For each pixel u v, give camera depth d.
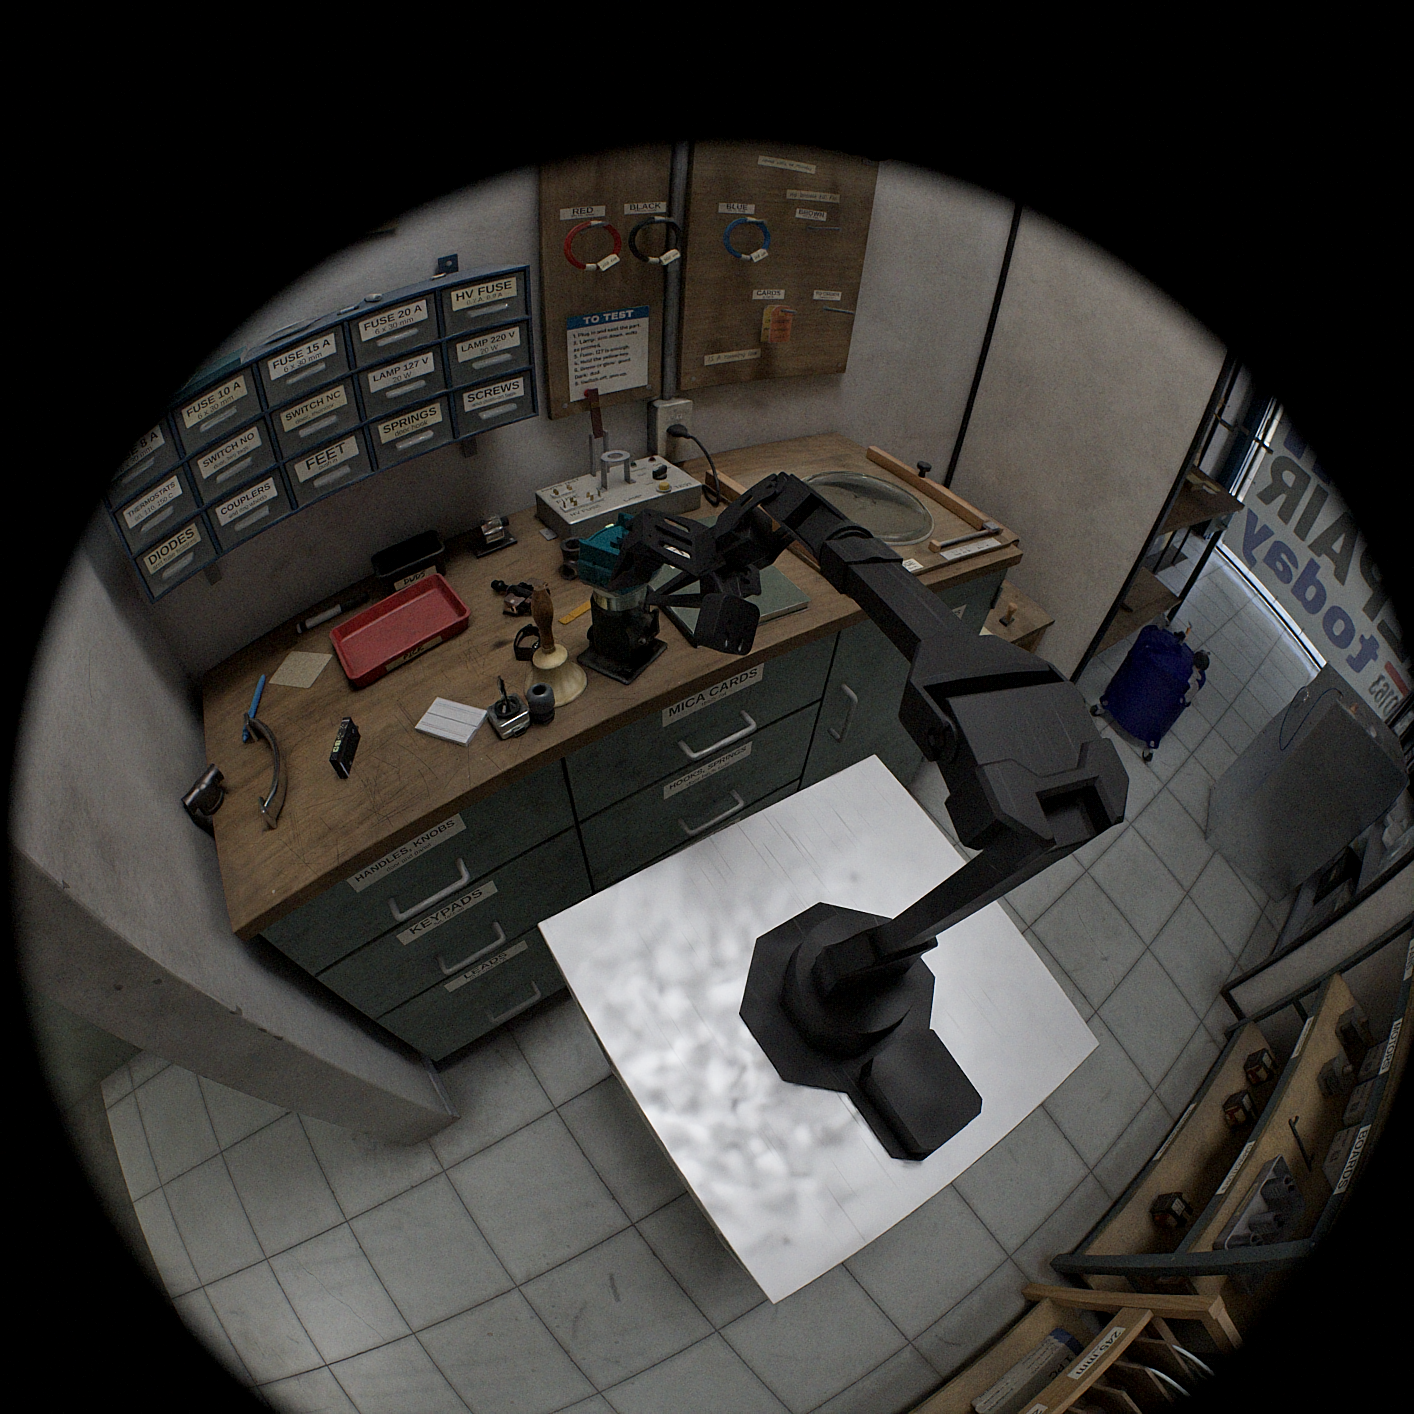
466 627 0.849
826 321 0.961
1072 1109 1.420
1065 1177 1.329
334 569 0.872
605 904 0.722
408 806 0.702
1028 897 1.723
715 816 1.203
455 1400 0.972
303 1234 1.127
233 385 0.411
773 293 0.852
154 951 0.434
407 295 0.467
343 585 0.909
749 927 0.719
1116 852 1.823
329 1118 0.920
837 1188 0.583
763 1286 0.528
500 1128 1.343
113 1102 1.160
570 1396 1.022
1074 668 1.643
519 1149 1.323
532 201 0.509
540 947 1.178
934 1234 1.267
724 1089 0.630
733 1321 1.154
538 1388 1.024
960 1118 0.571
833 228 0.698
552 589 0.902
